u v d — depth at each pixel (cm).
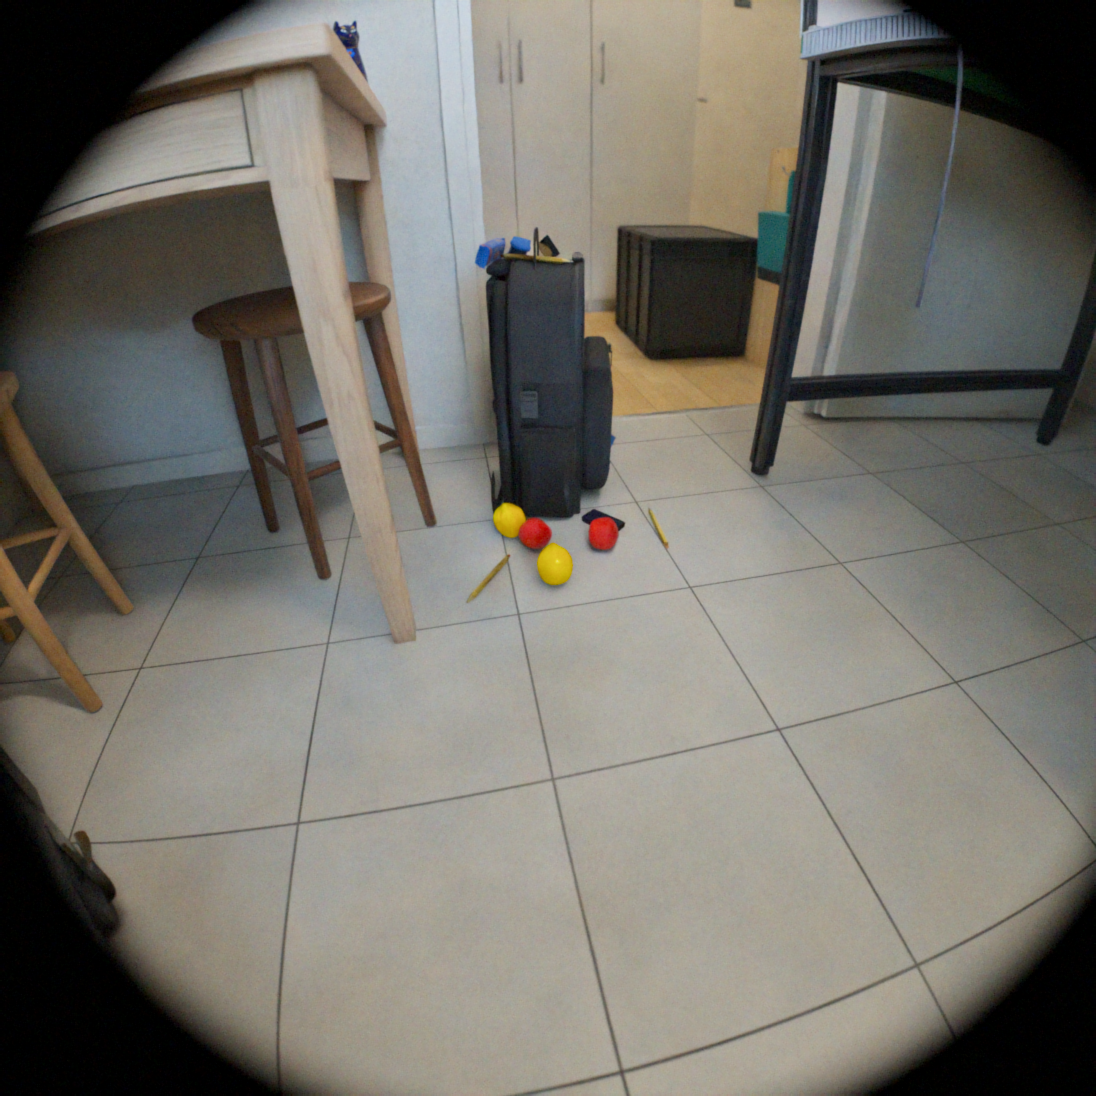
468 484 125.2
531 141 223.9
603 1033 43.0
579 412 101.1
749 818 59.9
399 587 77.3
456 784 63.8
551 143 226.0
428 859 56.3
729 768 65.3
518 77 208.7
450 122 102.7
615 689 75.7
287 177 47.3
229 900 51.3
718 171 310.2
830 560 100.0
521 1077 40.0
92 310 105.3
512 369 97.5
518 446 105.4
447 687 76.1
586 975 47.1
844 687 75.2
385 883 54.0
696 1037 42.4
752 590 93.1
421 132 103.6
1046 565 97.6
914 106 110.6
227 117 44.0
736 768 65.2
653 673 78.0
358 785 63.5
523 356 96.7
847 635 83.7
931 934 47.9
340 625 86.6
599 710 72.7
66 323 104.9
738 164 309.9
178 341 114.1
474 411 138.4
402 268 117.6
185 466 128.6
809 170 91.6
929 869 53.5
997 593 91.2
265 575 97.4
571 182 236.8
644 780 64.2
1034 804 58.3
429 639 84.0
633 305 220.3
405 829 59.1
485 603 90.8
